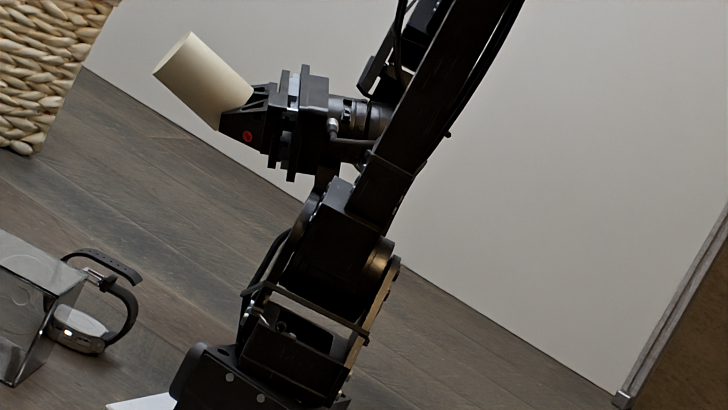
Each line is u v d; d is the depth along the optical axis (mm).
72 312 1410
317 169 1514
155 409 1307
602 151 2109
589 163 2115
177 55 1495
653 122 2085
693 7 2067
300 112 1479
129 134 2149
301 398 1278
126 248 1704
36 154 1861
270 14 2277
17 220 1620
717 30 2056
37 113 1818
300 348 1263
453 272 2182
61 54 1799
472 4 1189
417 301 2070
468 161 2174
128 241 1729
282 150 1524
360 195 1272
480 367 1931
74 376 1334
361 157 1545
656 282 2085
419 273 2200
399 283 2110
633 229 2095
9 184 1713
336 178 1310
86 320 1408
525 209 2146
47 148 1905
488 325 2131
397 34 1506
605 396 2084
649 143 2087
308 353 1264
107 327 1470
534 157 2142
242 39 2293
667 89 2079
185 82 1502
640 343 2093
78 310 1474
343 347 1307
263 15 2281
